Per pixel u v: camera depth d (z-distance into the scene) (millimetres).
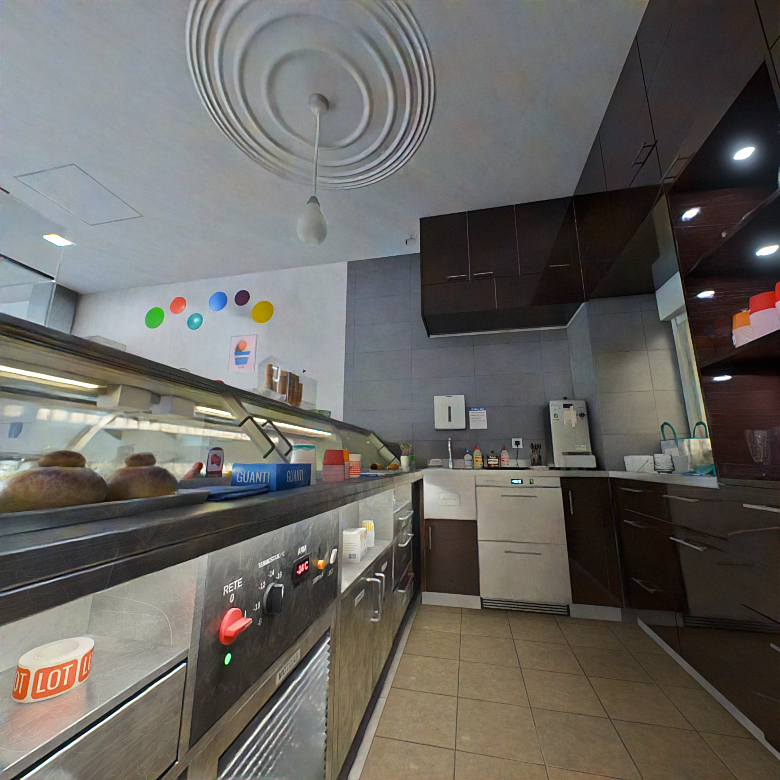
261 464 801
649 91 1713
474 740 1312
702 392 1423
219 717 584
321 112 2192
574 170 2679
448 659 1849
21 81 2064
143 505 446
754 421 1358
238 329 4039
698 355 1445
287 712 786
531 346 3289
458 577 2500
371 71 2004
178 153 2544
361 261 3868
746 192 1531
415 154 2545
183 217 3212
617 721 1411
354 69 1983
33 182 2810
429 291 3026
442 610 2459
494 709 1476
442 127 2339
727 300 1462
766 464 1323
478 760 1224
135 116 2272
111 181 2801
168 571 559
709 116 1318
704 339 1452
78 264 3988
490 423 3230
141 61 1959
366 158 2578
